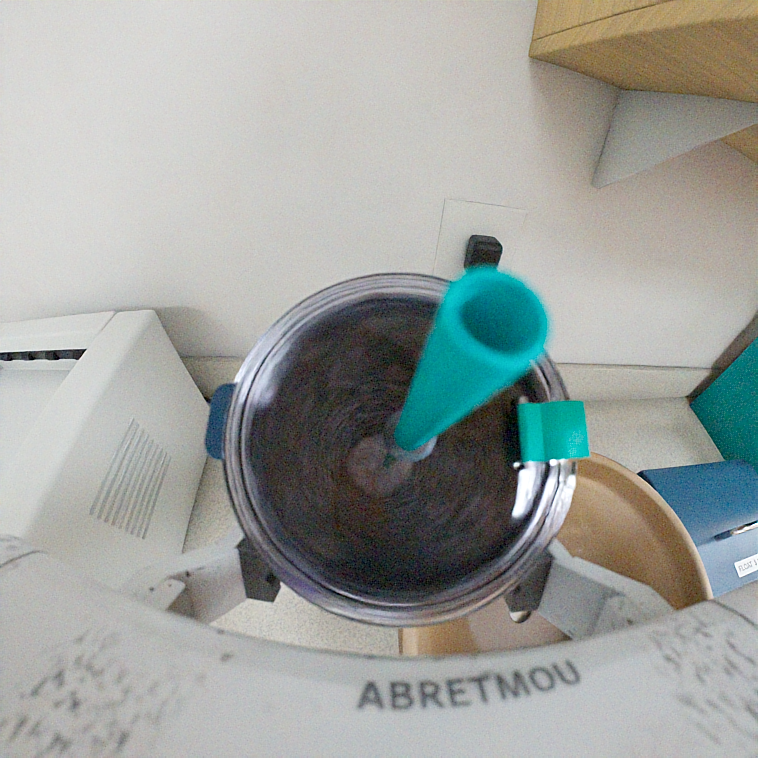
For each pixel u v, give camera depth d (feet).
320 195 0.768
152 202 0.728
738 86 0.194
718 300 0.948
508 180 0.720
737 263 0.792
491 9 0.400
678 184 0.632
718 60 0.167
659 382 1.346
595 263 0.894
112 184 0.661
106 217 0.735
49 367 0.835
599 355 1.247
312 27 0.444
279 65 0.505
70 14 0.299
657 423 1.333
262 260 0.916
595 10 0.248
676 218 0.718
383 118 0.614
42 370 0.830
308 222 0.828
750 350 0.999
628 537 0.715
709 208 0.661
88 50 0.376
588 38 0.287
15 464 0.408
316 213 0.808
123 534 0.604
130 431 0.691
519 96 0.547
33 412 0.661
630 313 1.050
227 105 0.562
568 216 0.780
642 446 1.234
